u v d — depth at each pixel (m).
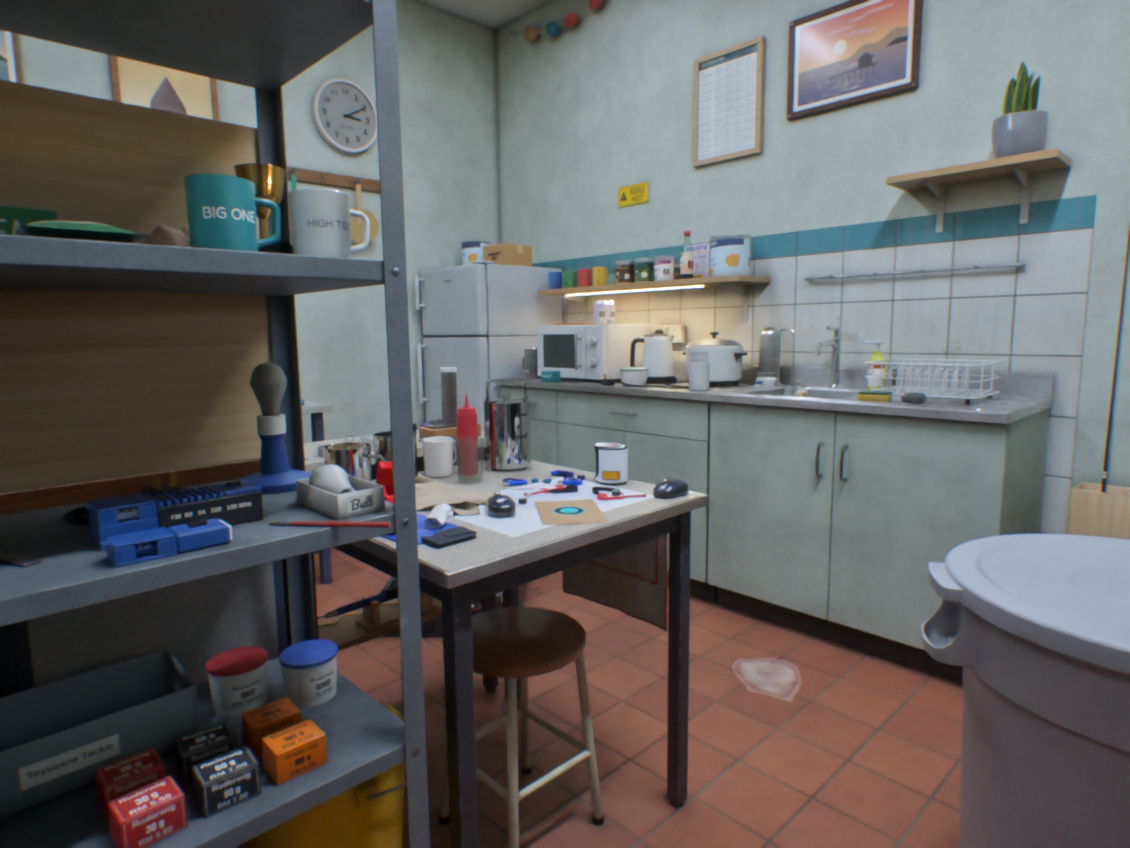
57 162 1.005
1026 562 1.183
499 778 1.707
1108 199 2.114
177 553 0.803
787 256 2.898
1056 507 2.289
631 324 3.282
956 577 1.104
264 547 0.844
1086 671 0.908
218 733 0.969
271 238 0.899
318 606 2.799
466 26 3.970
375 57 0.888
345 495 0.942
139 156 1.075
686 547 1.519
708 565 2.706
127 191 1.068
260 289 1.058
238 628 1.298
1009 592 1.051
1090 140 2.132
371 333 3.715
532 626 1.533
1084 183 2.153
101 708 1.074
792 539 2.429
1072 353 2.217
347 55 3.493
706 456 2.663
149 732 0.973
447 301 3.689
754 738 1.859
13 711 0.996
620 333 3.230
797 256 2.865
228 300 1.184
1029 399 2.238
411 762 1.020
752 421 2.500
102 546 0.757
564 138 3.781
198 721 1.022
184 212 1.126
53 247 0.675
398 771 1.131
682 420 2.730
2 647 1.058
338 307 3.572
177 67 1.081
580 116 3.679
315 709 1.110
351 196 3.571
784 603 2.477
